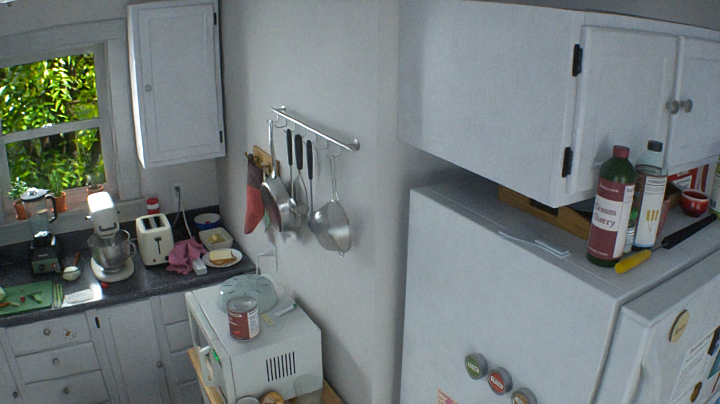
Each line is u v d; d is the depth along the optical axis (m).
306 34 1.727
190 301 2.053
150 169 2.873
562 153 0.998
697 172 2.444
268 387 1.863
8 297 2.252
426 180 1.586
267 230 2.414
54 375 2.313
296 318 1.963
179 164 2.947
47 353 2.267
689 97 1.164
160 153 2.561
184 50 2.464
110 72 2.585
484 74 1.140
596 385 1.007
